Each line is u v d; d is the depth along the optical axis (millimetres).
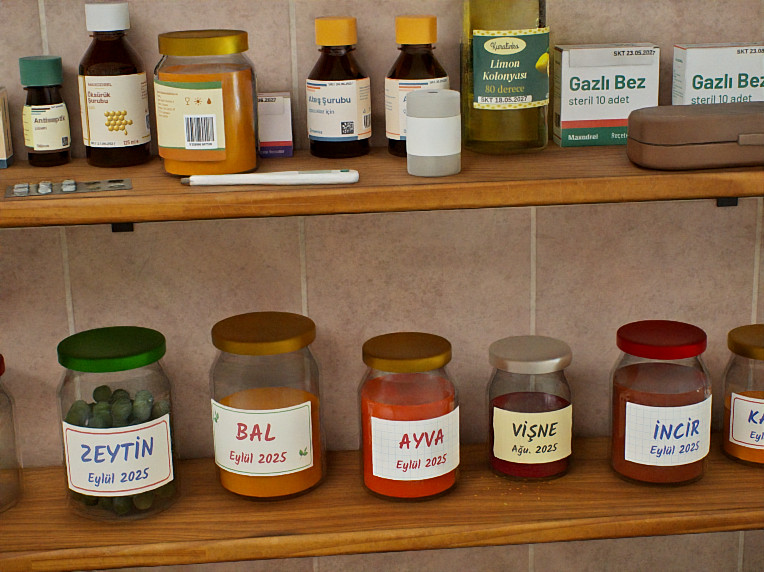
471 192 958
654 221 1153
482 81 1039
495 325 1168
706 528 1048
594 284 1165
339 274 1143
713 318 1183
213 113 967
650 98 1078
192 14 1073
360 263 1142
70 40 1071
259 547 1021
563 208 1143
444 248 1144
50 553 1010
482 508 1062
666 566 1247
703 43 1075
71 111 1086
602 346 1181
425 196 956
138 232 1119
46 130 1044
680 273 1168
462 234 1142
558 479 1111
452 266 1149
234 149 984
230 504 1080
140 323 1140
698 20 1108
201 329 1146
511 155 1056
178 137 975
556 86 1089
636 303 1173
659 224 1154
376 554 1219
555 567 1238
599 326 1176
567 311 1169
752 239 1165
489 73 1034
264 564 1213
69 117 1088
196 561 1021
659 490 1086
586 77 1069
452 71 1103
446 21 1091
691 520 1045
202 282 1135
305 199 949
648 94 1077
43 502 1092
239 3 1074
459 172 995
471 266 1151
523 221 1144
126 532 1036
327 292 1147
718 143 975
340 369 1167
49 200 938
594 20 1101
